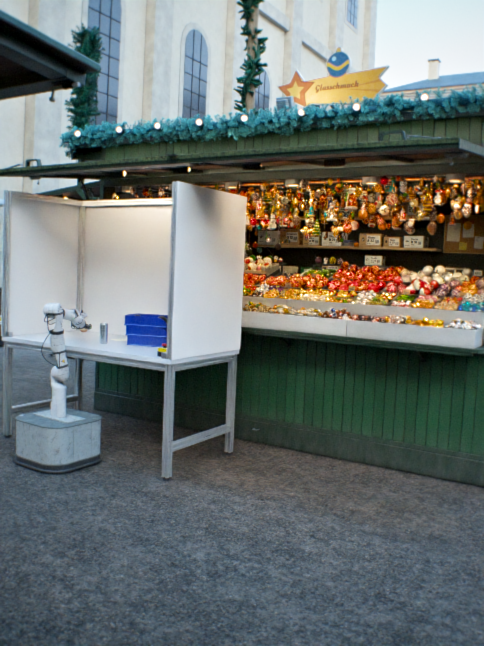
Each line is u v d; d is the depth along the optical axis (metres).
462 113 3.904
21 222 4.747
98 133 5.310
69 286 5.212
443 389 4.187
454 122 4.066
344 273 5.146
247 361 4.955
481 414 4.066
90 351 4.212
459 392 4.133
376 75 4.567
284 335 4.476
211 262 4.141
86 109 5.686
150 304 4.936
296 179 4.771
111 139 5.372
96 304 5.230
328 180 4.581
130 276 5.027
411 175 4.533
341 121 4.231
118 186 5.770
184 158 3.743
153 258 4.900
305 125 4.457
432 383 4.222
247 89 6.856
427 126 4.157
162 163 3.841
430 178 4.565
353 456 4.520
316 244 7.057
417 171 4.203
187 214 3.880
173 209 3.809
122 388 5.635
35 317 4.935
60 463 3.974
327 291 4.811
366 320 4.252
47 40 1.562
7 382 4.685
